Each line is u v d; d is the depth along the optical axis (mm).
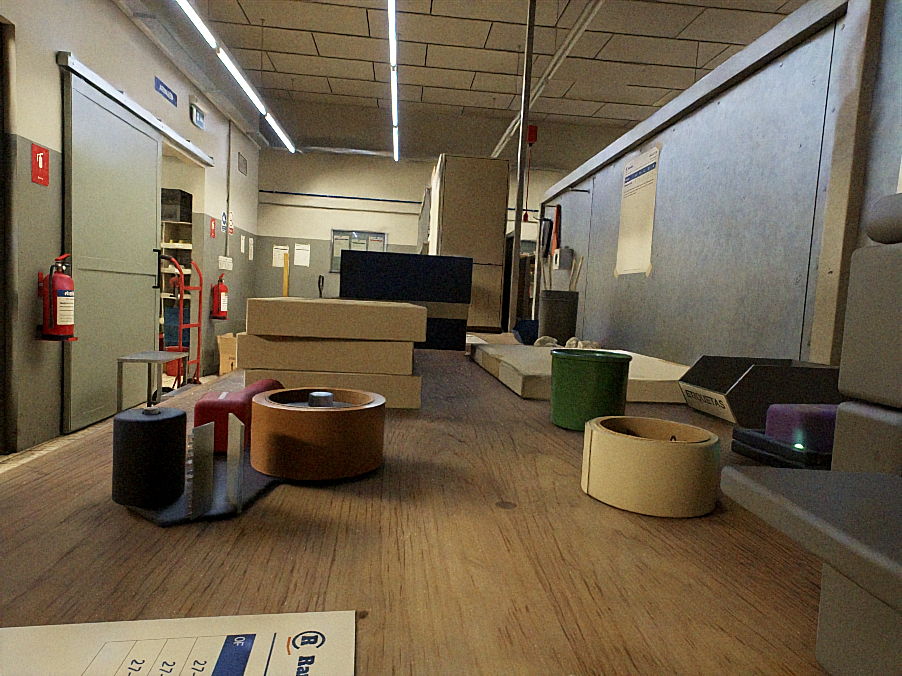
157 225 4679
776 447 490
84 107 3585
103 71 3888
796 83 873
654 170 1345
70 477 377
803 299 833
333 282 8198
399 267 1413
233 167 6840
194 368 6022
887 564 145
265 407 388
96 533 296
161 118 4809
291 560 277
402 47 6078
